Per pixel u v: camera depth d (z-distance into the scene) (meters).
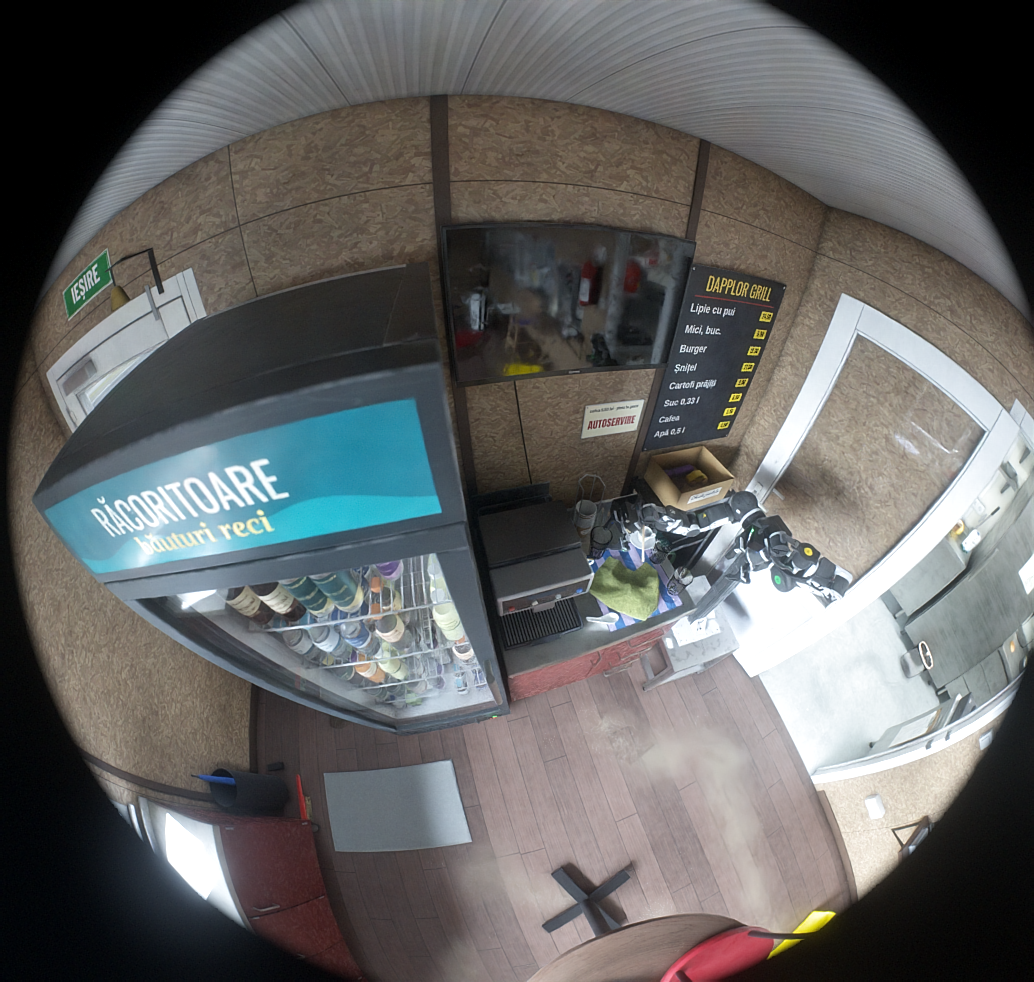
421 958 0.472
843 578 0.656
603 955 0.254
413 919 0.676
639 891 0.830
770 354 1.252
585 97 0.457
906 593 1.624
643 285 0.832
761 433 1.497
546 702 1.604
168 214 0.343
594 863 0.973
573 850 1.031
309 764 1.207
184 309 0.524
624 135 0.577
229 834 0.435
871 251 0.680
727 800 1.132
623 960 0.232
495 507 1.060
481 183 0.609
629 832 1.083
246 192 0.425
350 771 1.232
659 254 0.774
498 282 0.733
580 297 0.816
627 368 1.022
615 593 1.140
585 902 0.768
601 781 1.292
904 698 1.243
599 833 1.091
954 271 0.380
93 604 0.506
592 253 0.737
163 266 0.420
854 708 1.334
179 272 0.457
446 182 0.583
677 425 1.378
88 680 0.340
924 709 1.100
